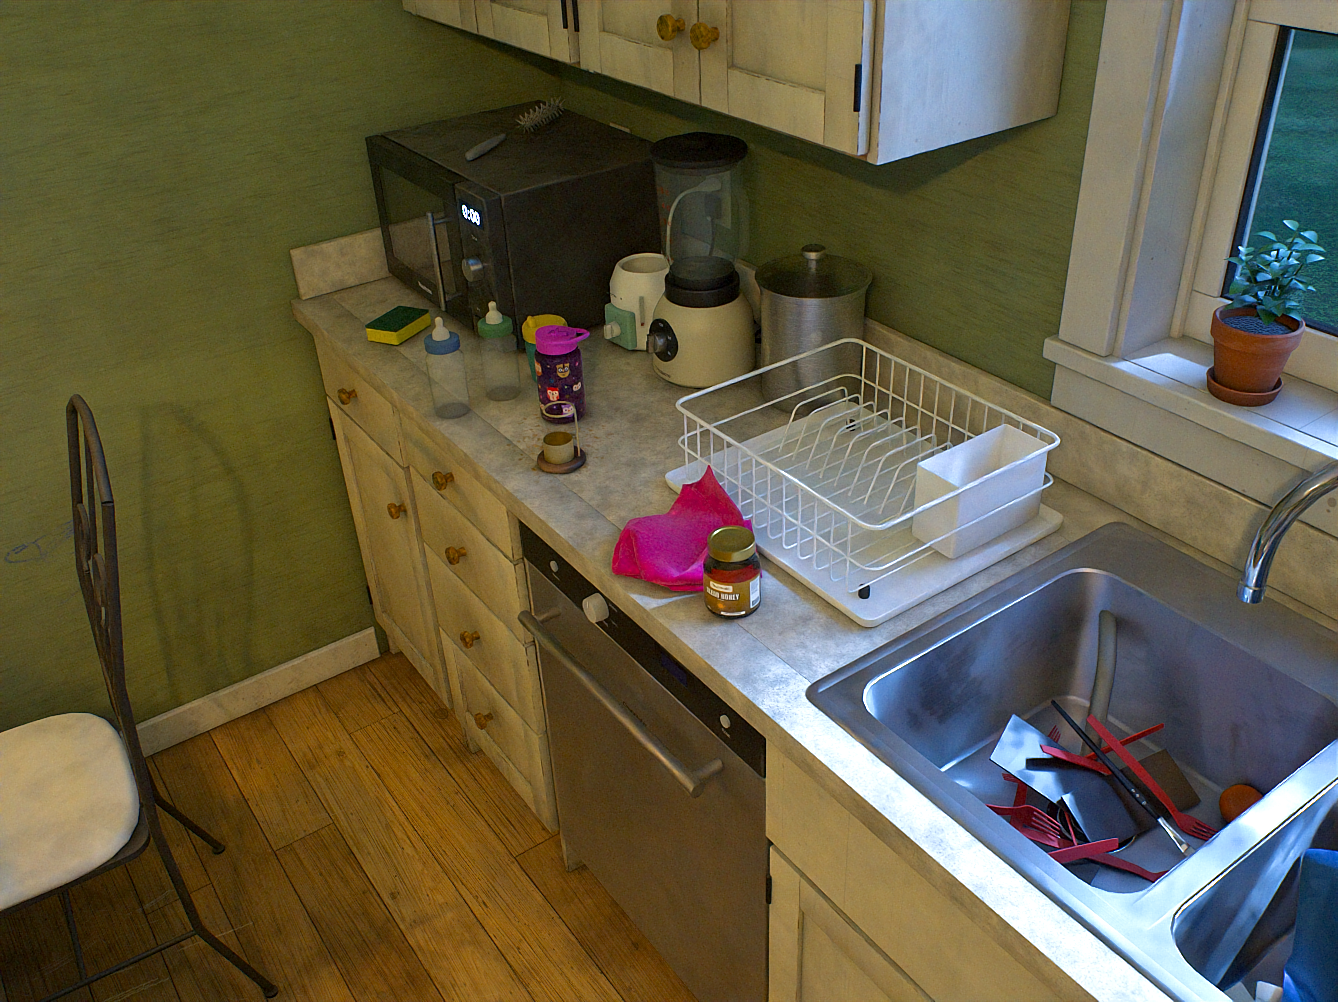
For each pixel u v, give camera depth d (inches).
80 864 69.43
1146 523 62.64
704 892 68.14
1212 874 43.46
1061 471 66.29
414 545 90.75
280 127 86.41
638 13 63.68
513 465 70.08
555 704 78.05
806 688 52.90
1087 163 57.89
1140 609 58.10
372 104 89.63
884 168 70.57
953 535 58.32
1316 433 54.09
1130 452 61.88
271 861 91.76
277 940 85.62
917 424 68.46
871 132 53.10
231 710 104.70
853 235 74.85
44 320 82.64
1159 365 60.29
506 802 96.00
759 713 52.15
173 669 100.23
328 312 90.12
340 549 104.84
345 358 85.37
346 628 108.84
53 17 75.26
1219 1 53.32
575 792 80.87
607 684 69.39
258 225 88.52
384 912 87.37
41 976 83.73
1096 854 53.97
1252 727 54.75
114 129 80.08
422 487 84.12
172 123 82.04
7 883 68.07
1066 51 57.64
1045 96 58.16
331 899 88.53
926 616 56.83
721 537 56.24
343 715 105.36
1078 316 61.53
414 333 85.68
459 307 85.22
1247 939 47.98
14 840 70.53
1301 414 55.59
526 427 73.89
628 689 67.05
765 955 64.35
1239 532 58.07
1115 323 60.39
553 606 71.52
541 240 79.41
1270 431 54.43
